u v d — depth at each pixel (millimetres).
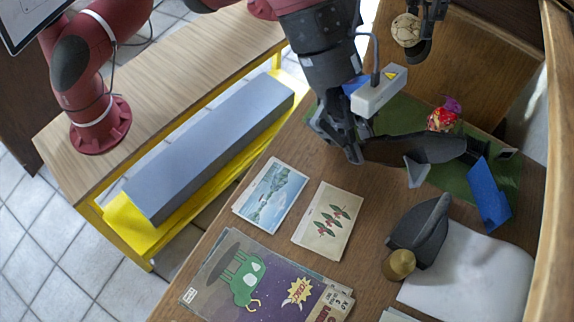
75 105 733
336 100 449
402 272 590
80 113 770
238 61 1087
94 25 613
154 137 929
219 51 1109
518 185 767
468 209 725
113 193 1562
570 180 246
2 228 1372
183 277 609
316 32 391
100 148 871
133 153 890
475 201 736
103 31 630
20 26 505
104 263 1374
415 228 655
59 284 1284
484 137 839
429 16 512
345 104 449
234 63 1081
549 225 232
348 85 436
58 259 1347
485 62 783
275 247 657
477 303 589
